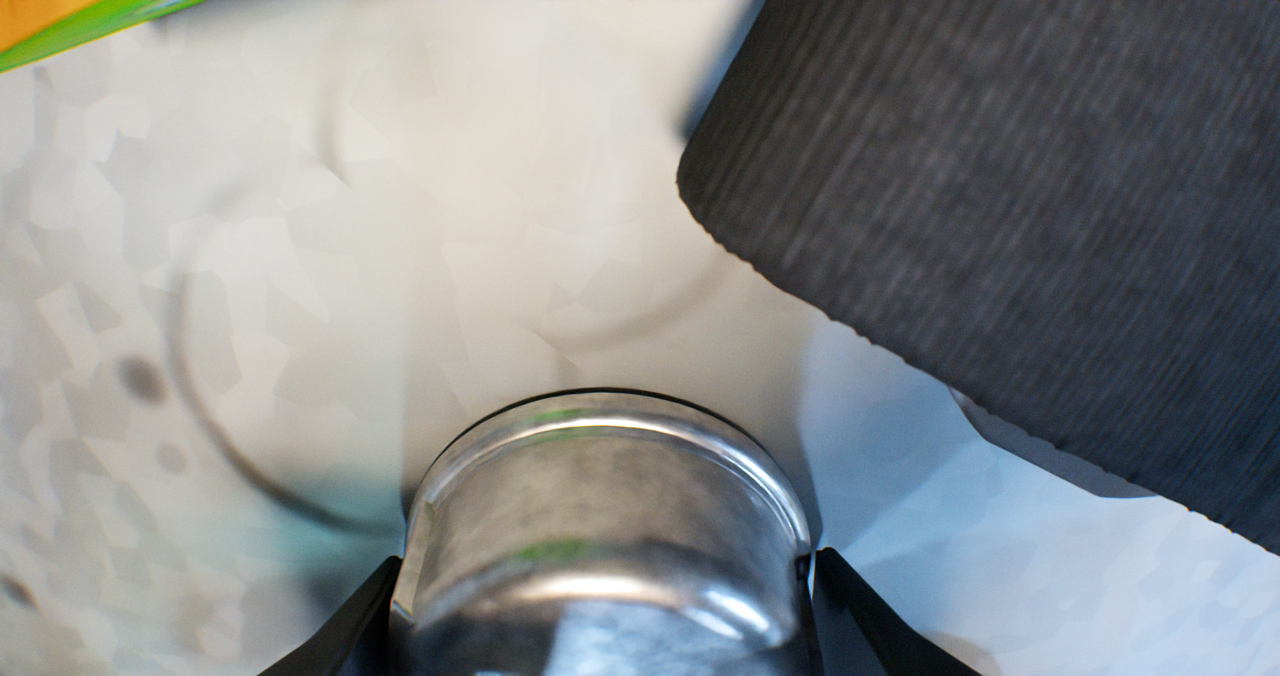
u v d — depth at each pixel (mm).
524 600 98
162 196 110
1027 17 58
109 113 104
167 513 136
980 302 69
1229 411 74
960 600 142
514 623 99
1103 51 59
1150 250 66
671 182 109
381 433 127
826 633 124
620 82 103
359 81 103
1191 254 66
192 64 102
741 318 118
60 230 112
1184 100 60
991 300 69
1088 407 74
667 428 118
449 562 104
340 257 114
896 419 125
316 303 117
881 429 125
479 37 101
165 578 144
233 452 130
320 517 135
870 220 67
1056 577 140
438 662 103
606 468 111
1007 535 135
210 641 151
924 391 122
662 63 102
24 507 138
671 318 118
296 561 140
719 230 72
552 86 104
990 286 68
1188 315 69
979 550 137
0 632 157
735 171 70
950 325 70
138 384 124
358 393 124
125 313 119
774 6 70
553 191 110
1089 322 70
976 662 150
